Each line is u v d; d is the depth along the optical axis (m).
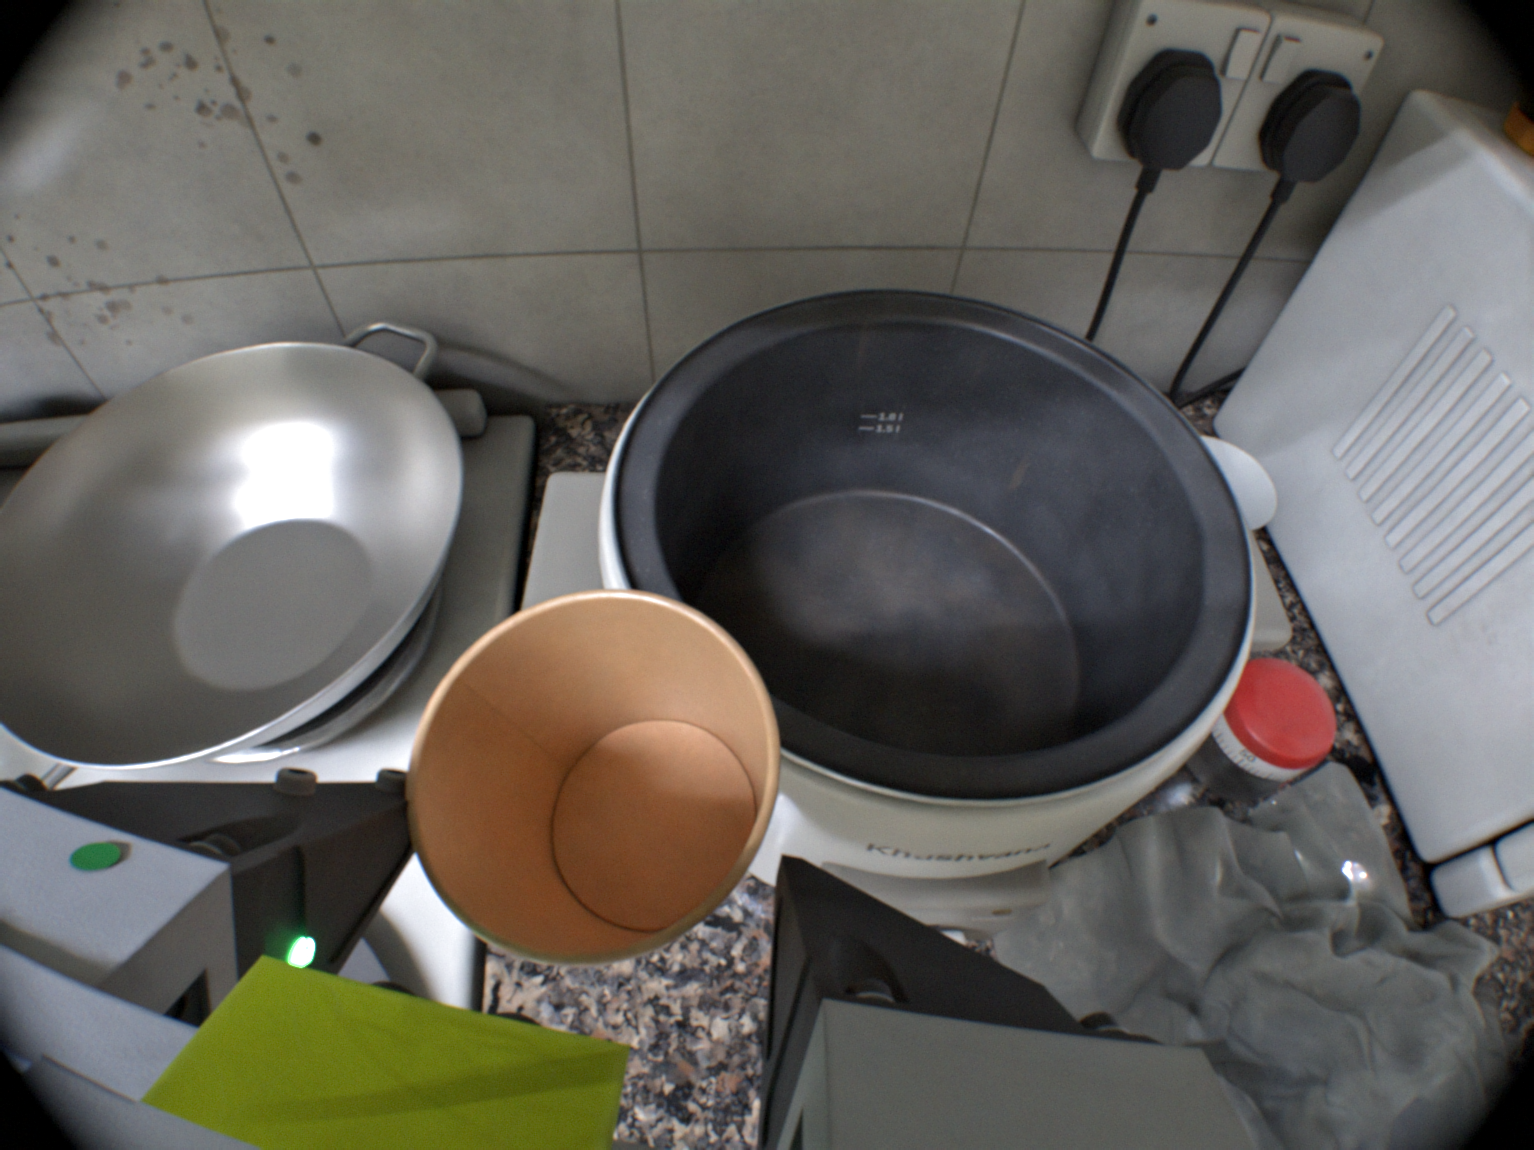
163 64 0.340
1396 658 0.391
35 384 0.490
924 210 0.457
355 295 0.470
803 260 0.480
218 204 0.408
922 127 0.414
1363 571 0.413
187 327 0.473
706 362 0.332
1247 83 0.369
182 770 0.390
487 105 0.385
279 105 0.369
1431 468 0.361
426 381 0.533
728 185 0.435
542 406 0.562
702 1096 0.324
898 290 0.361
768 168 0.429
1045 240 0.479
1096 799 0.232
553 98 0.386
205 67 0.346
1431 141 0.337
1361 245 0.395
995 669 0.386
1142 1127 0.066
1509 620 0.321
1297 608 0.481
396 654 0.427
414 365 0.521
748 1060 0.333
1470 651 0.343
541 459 0.527
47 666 0.361
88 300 0.444
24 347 0.463
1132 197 0.456
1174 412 0.324
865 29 0.370
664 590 0.266
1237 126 0.388
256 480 0.467
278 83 0.360
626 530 0.279
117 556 0.421
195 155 0.383
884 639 0.393
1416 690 0.377
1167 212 0.465
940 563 0.422
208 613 0.431
